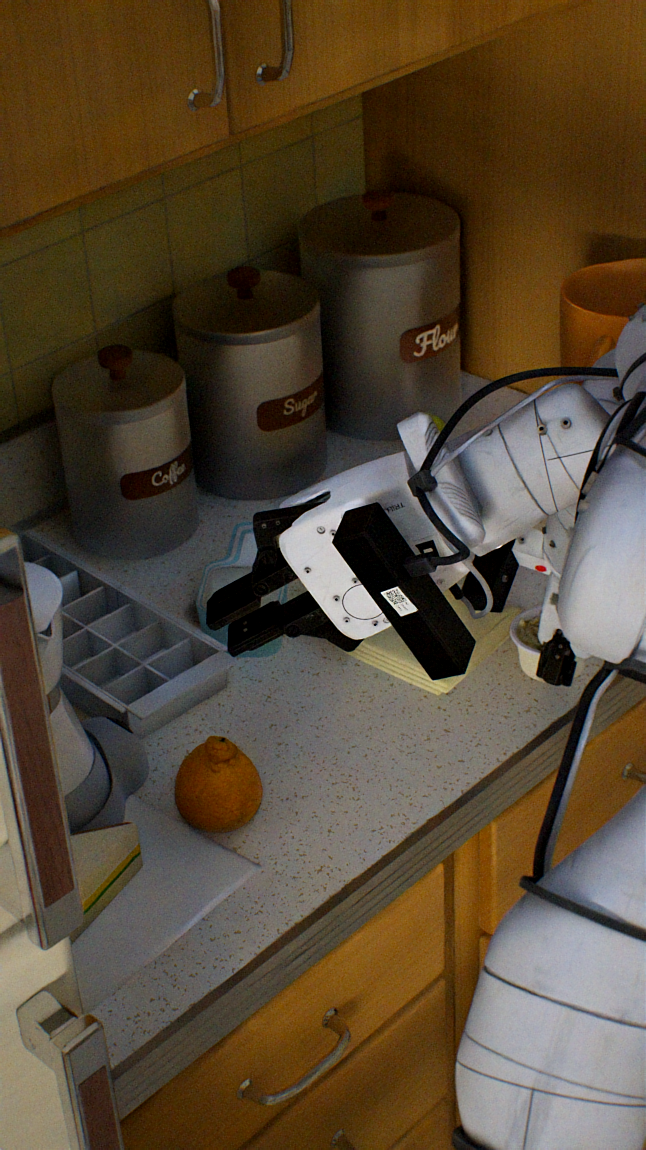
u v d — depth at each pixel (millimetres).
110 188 1352
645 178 1773
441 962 1541
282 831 1427
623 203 1806
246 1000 1308
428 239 1841
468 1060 795
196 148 1375
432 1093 1619
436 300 1867
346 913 1367
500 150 1889
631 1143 779
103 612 1683
